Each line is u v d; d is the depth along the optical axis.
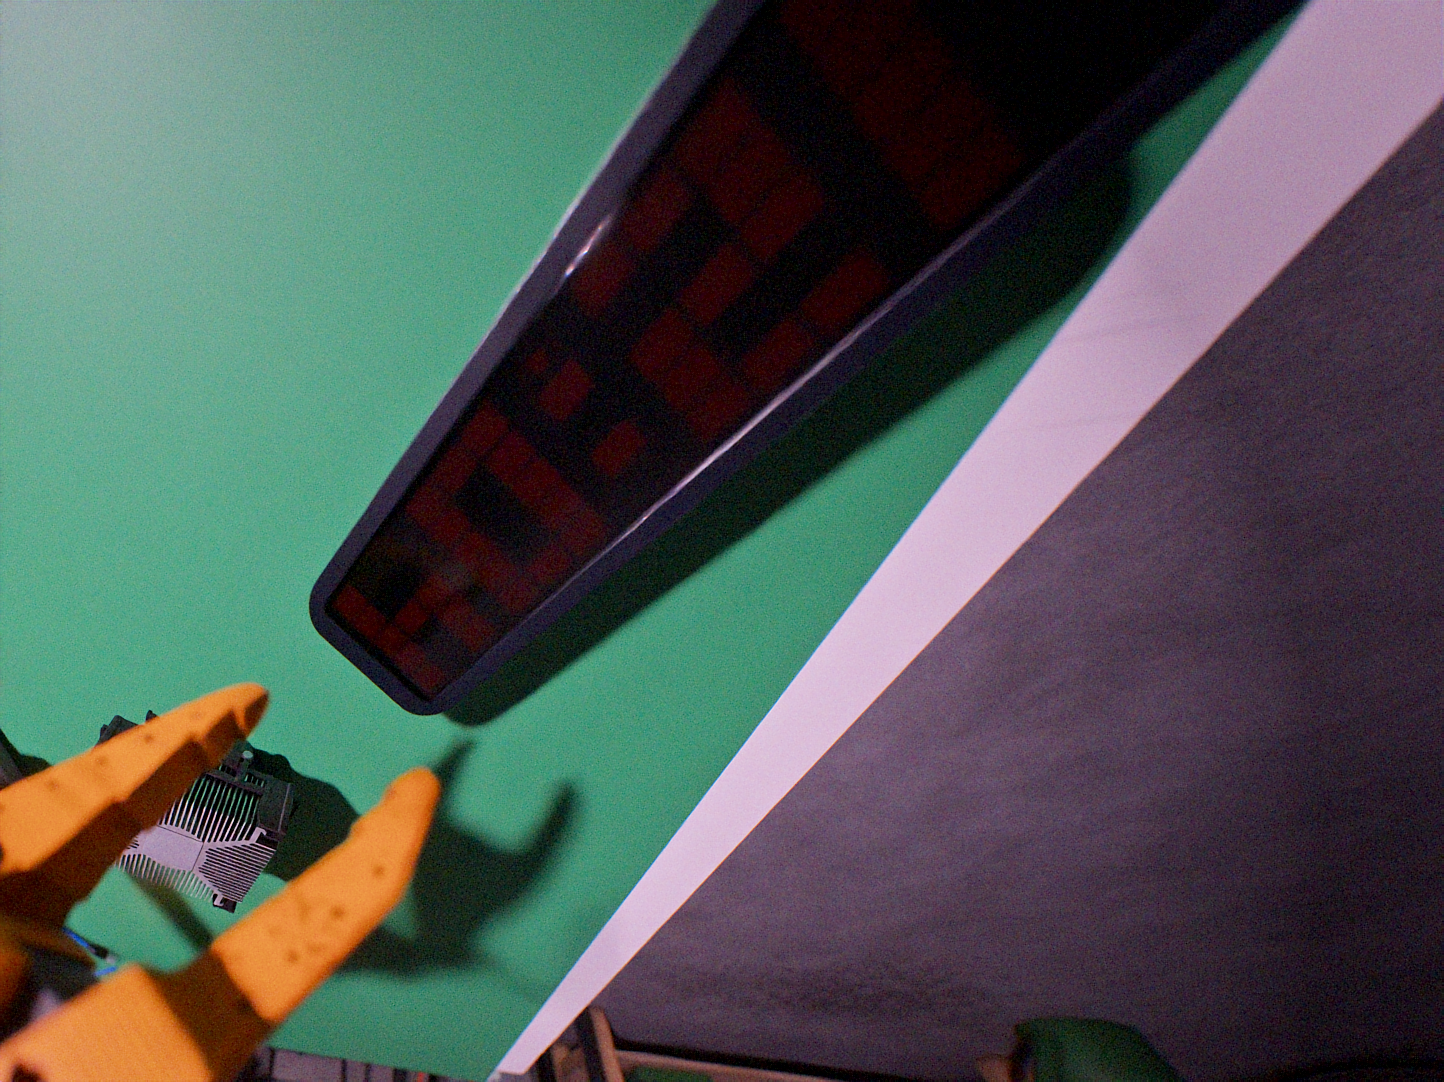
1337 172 0.089
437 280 0.120
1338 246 0.422
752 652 0.168
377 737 0.230
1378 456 0.500
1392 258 0.421
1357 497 0.523
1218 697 0.681
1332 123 0.086
